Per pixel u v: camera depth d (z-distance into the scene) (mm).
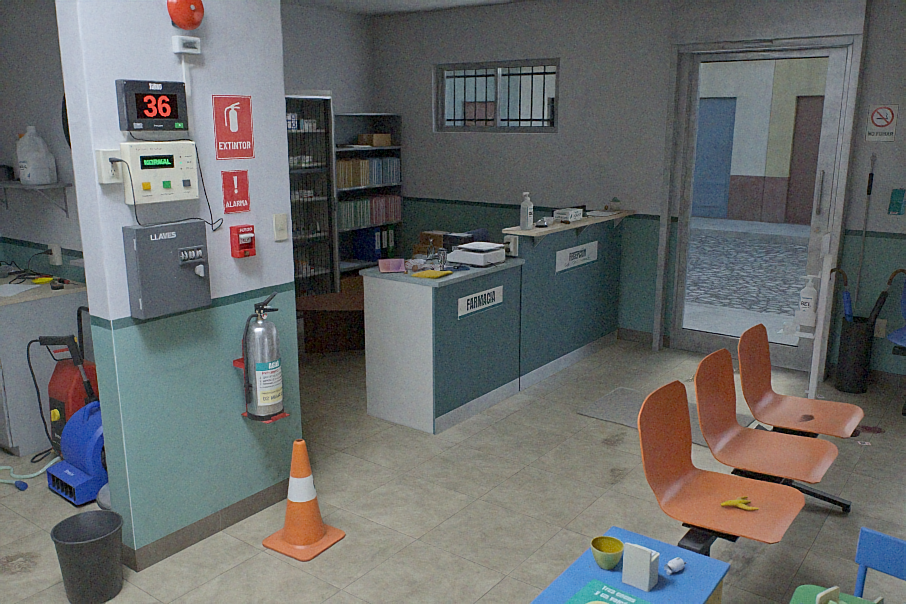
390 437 4430
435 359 4364
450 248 5098
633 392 5135
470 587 3010
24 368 4115
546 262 5231
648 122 5925
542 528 3444
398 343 4502
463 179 7049
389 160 7283
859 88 4975
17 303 4040
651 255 6110
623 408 4861
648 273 6154
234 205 3235
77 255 4404
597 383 5338
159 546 3174
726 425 3341
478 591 2985
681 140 5801
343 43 7057
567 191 6444
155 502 3129
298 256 6937
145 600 2928
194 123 3034
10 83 4495
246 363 3275
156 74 2876
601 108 6131
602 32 6010
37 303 4123
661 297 5956
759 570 3124
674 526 3462
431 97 7091
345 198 7205
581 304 5742
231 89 3149
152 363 3031
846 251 5272
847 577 3076
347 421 4665
